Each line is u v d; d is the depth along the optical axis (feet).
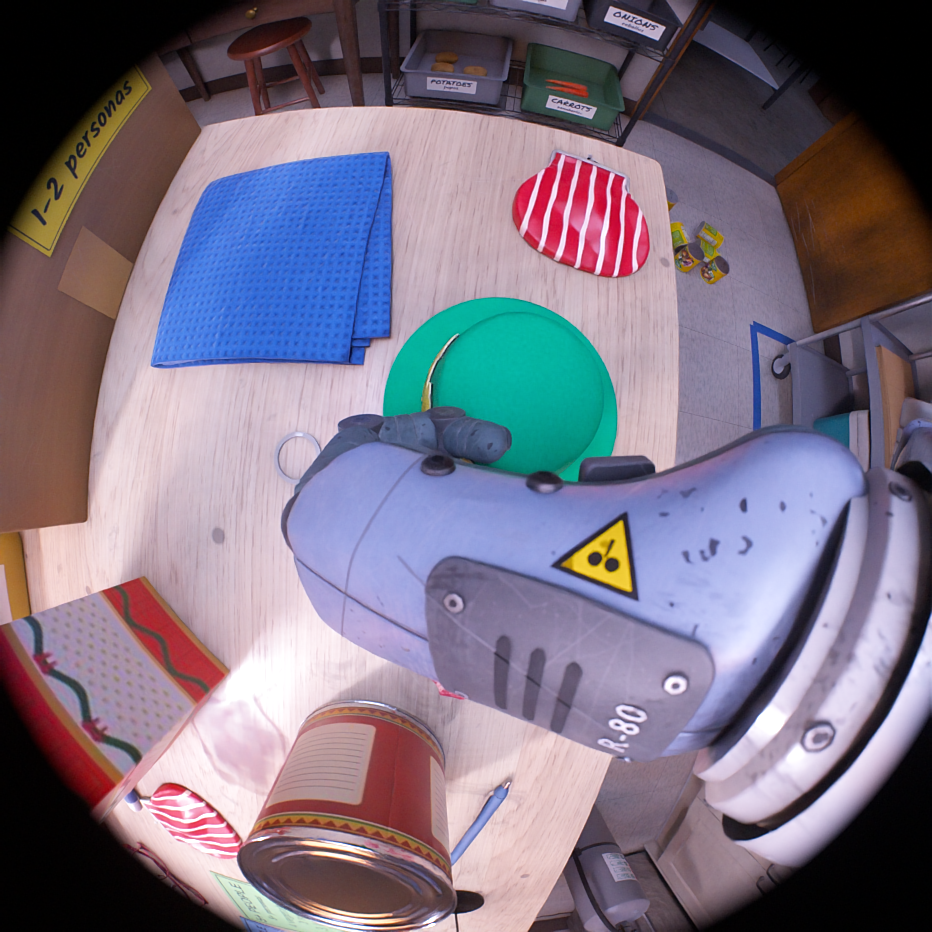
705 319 3.893
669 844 3.133
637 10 1.539
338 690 0.684
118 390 0.650
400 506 0.198
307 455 0.697
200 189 0.681
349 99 3.566
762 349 3.983
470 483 0.202
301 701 0.674
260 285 0.659
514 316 0.558
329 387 0.706
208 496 0.672
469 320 0.728
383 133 0.734
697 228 3.903
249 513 0.681
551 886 0.705
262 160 0.701
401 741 0.589
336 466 0.240
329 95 3.540
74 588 0.611
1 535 0.498
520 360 0.540
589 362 0.564
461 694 0.201
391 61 3.290
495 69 3.257
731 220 4.052
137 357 0.658
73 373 0.539
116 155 0.424
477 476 0.208
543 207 0.732
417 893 0.316
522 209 0.719
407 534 0.188
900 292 2.373
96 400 0.635
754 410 3.923
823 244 3.553
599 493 0.182
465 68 3.088
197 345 0.639
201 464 0.673
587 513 0.171
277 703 0.668
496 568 0.165
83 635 0.378
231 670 0.660
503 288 0.746
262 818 0.344
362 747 0.531
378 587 0.196
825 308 3.786
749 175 4.194
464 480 0.204
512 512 0.181
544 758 0.720
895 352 2.430
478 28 2.806
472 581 0.167
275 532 0.685
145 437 0.658
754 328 3.980
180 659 0.558
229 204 0.653
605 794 3.584
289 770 0.464
